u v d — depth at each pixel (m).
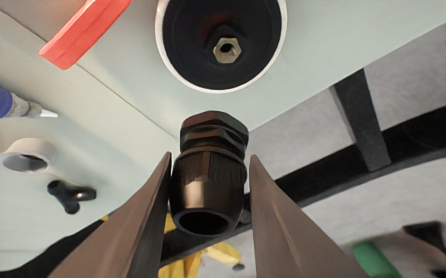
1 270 0.518
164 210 0.119
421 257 2.940
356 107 0.448
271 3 0.204
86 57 0.241
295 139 1.261
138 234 0.081
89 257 0.073
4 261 0.494
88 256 0.073
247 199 0.723
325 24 0.251
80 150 0.328
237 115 0.322
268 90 0.300
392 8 0.252
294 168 1.450
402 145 0.612
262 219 0.110
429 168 1.633
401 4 0.252
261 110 0.322
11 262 0.502
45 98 0.267
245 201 0.701
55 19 0.217
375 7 0.248
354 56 0.283
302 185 0.698
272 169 1.427
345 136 1.300
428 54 1.005
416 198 1.931
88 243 0.077
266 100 0.311
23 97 0.264
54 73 0.249
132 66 0.254
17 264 0.513
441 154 0.588
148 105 0.291
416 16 0.263
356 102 0.439
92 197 0.375
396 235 2.472
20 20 0.217
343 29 0.258
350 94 0.423
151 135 0.324
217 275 2.728
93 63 0.246
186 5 0.196
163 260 0.848
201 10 0.199
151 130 0.318
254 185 0.123
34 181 0.358
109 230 0.081
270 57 0.239
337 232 2.288
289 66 0.280
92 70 0.251
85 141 0.318
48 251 0.633
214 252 1.842
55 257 0.638
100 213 0.443
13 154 0.284
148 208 0.091
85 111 0.285
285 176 0.746
